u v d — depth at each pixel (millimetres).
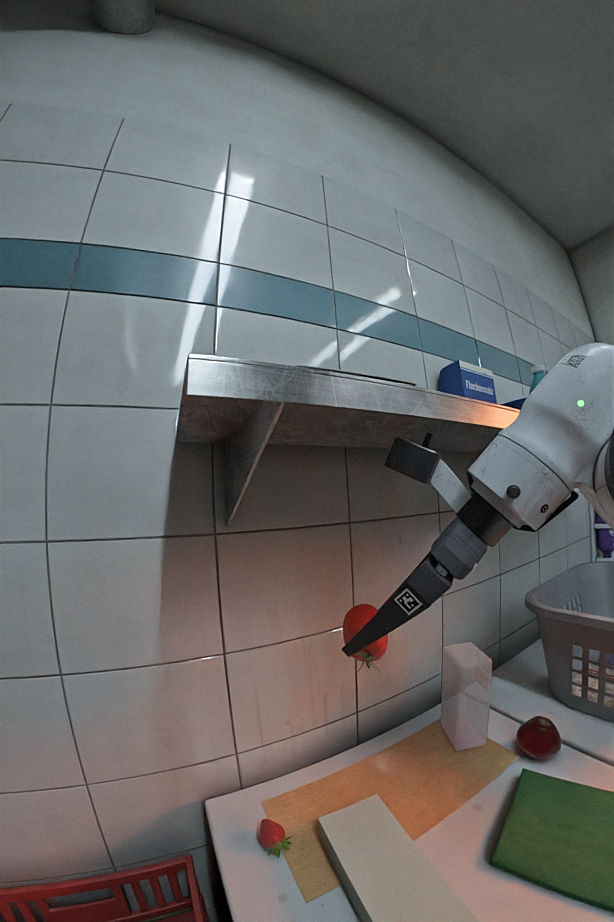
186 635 437
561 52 571
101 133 432
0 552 335
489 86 757
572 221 1357
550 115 815
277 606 507
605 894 153
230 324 524
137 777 365
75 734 339
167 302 477
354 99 817
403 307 728
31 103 365
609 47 498
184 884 348
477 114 879
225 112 571
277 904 218
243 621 478
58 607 362
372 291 688
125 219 451
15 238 365
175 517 453
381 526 620
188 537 458
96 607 386
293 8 546
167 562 440
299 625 520
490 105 832
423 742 491
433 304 786
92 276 423
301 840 308
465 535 253
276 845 289
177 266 489
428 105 871
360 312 661
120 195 448
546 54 593
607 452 167
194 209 512
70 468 392
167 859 349
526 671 665
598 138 850
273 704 480
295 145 655
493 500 257
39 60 363
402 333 713
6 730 296
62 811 301
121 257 446
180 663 426
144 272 462
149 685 400
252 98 614
